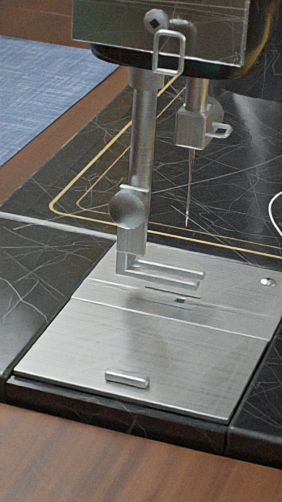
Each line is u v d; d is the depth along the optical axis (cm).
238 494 37.4
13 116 61.8
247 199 53.3
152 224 50.8
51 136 60.2
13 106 63.0
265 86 63.6
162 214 51.7
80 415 40.5
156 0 38.6
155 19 38.7
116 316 44.4
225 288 46.6
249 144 58.5
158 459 38.7
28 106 63.1
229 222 51.4
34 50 70.5
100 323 44.0
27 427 39.8
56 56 69.8
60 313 44.4
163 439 39.9
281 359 42.6
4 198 54.0
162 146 57.7
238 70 39.8
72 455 38.7
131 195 43.2
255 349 43.0
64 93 64.9
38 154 58.2
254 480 38.1
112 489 37.3
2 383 41.0
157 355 42.4
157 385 40.8
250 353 42.8
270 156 57.5
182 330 43.9
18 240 49.0
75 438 39.4
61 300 45.2
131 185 44.0
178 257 48.5
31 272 46.9
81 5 39.5
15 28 74.0
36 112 62.4
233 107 62.5
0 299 45.0
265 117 61.6
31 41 71.8
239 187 54.3
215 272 47.6
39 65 68.4
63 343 42.7
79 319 44.1
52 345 42.6
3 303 44.8
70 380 40.8
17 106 63.0
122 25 39.3
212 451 39.5
